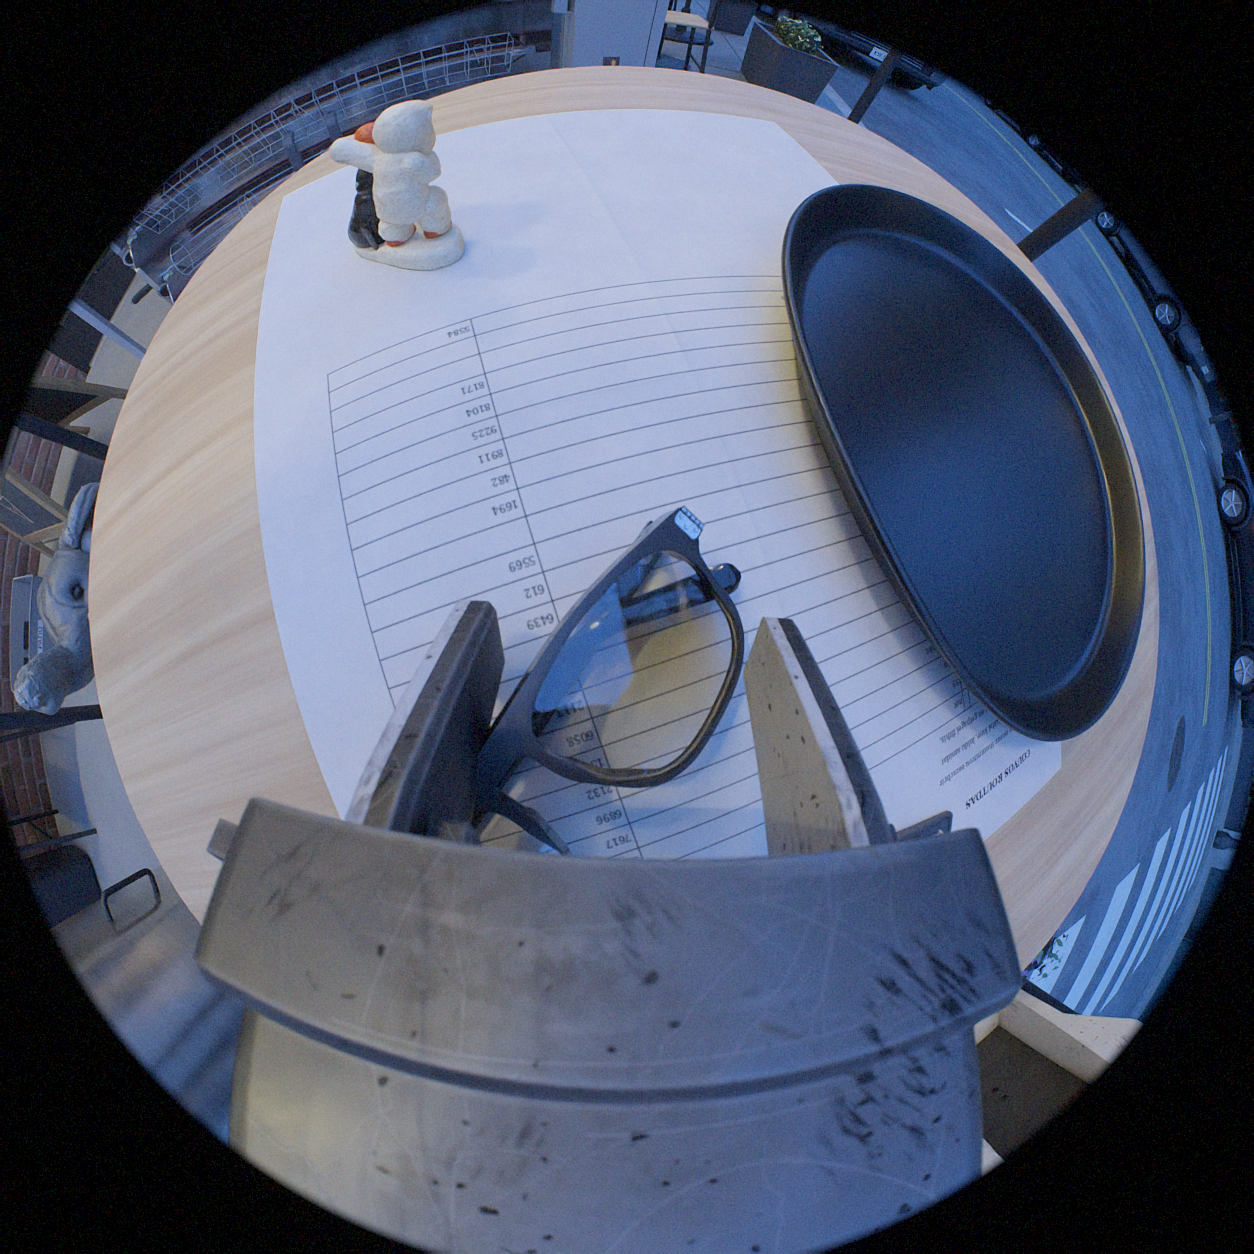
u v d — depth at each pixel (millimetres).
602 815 117
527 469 116
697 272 123
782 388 126
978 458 136
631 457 119
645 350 120
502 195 115
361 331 109
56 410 381
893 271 135
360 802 51
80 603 159
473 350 114
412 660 112
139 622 98
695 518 100
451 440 113
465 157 112
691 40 638
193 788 100
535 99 117
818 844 60
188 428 100
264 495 105
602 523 118
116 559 95
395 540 111
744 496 123
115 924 184
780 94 138
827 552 126
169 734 99
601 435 118
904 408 131
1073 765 147
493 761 85
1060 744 144
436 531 113
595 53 309
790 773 74
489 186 114
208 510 103
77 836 538
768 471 124
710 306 123
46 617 129
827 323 128
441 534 113
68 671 138
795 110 138
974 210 156
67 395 365
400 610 111
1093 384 136
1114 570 150
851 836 51
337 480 109
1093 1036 70
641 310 120
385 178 69
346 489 109
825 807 60
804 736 70
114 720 94
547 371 117
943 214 118
